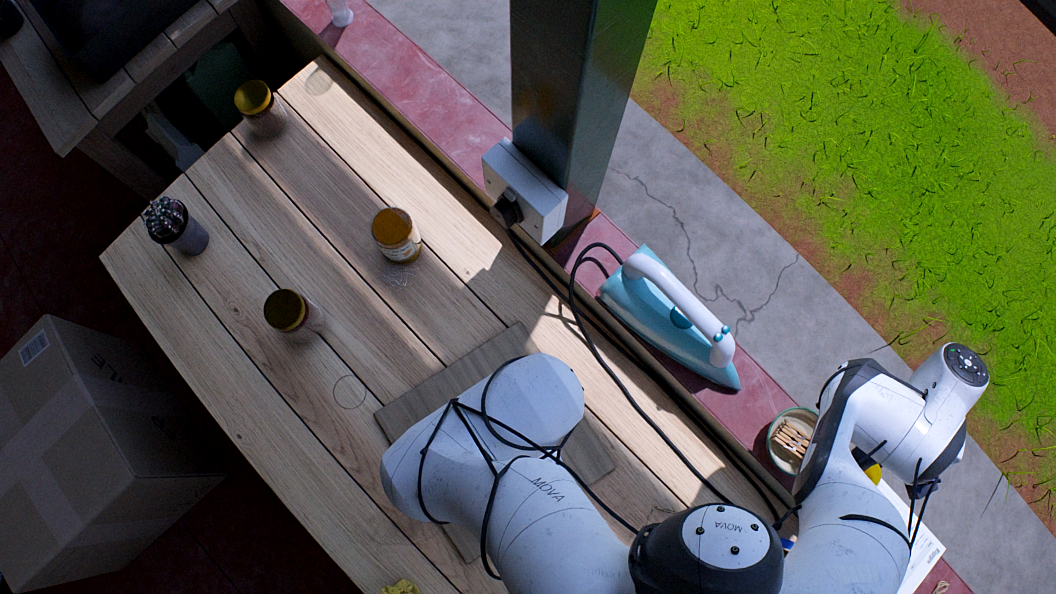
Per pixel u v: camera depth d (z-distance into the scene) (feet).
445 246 3.760
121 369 5.249
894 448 2.237
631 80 2.217
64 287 6.298
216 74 4.513
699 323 2.986
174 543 5.744
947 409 2.185
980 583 5.721
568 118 2.141
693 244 6.488
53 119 3.593
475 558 3.348
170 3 3.587
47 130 3.575
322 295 3.688
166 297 3.674
